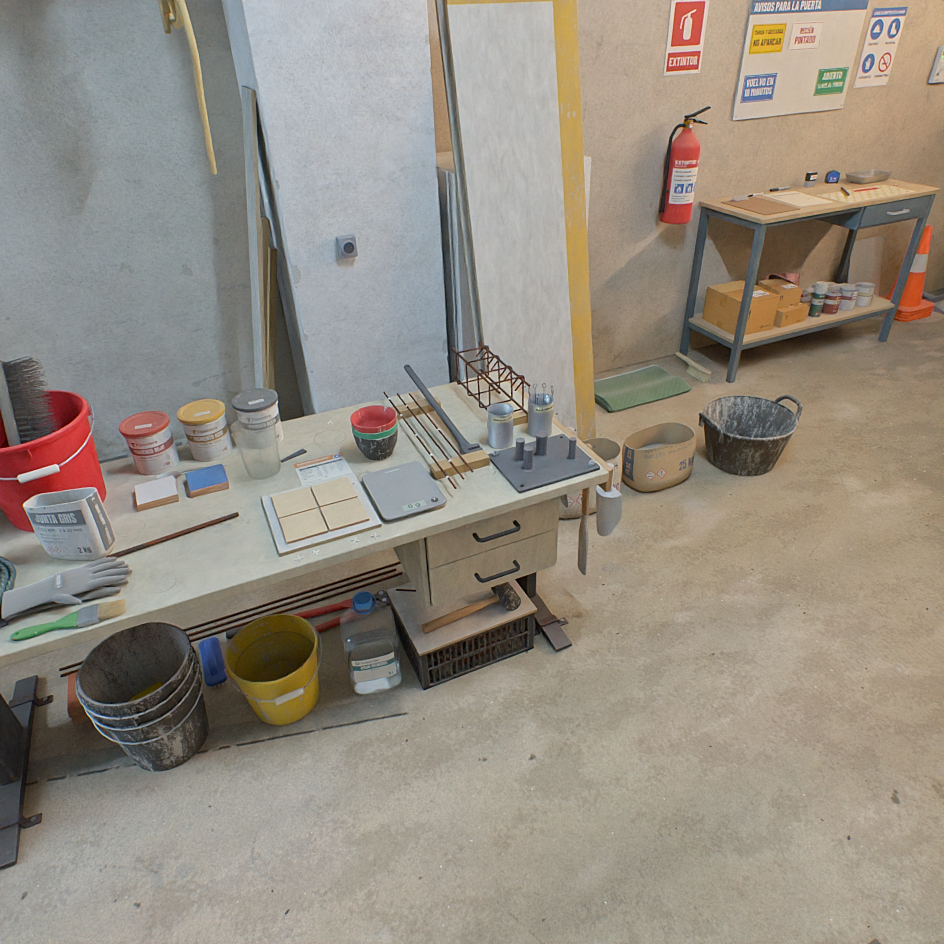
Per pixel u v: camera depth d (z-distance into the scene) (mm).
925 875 1607
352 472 1857
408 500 1713
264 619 2054
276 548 1602
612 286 3631
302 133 2235
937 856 1641
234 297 2854
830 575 2456
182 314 2802
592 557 2579
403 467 1840
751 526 2701
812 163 3769
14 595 1441
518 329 2715
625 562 2550
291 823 1761
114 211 2519
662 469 2851
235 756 1928
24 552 1620
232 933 1553
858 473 2979
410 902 1595
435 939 1529
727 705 2014
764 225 3253
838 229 4111
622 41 2982
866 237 4247
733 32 3177
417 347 2816
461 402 2176
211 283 2788
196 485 1790
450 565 1807
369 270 2564
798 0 3219
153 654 1949
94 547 1558
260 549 1601
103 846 1728
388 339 2742
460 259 2670
